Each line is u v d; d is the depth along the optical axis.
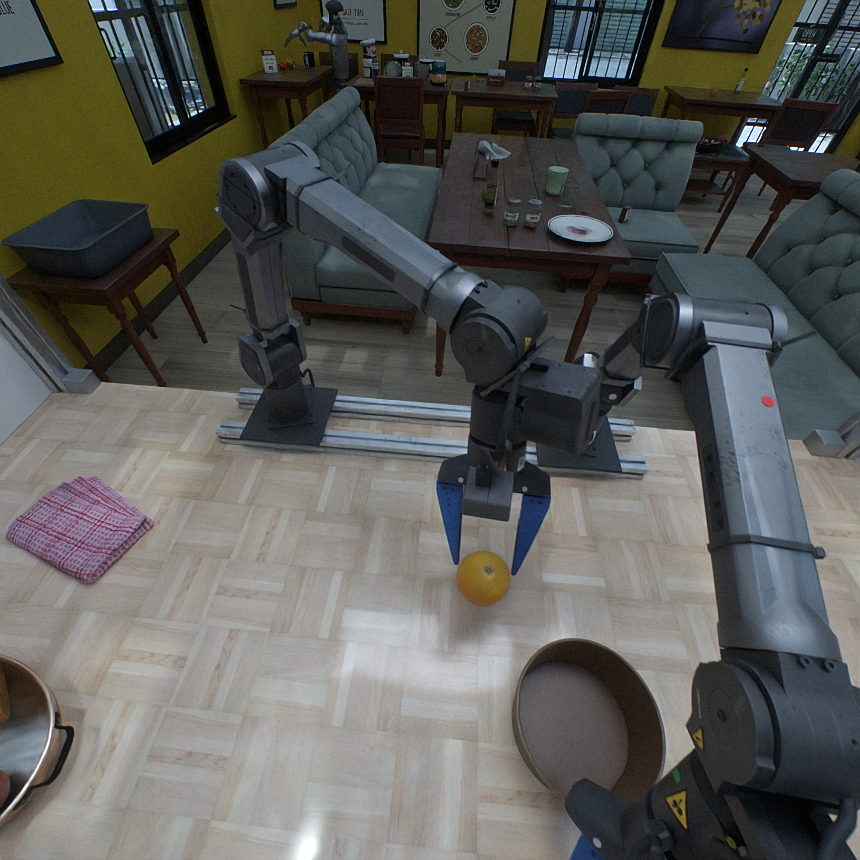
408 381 2.186
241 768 0.436
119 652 0.505
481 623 0.542
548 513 0.656
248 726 0.461
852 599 0.575
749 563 0.235
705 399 0.295
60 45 1.747
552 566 0.597
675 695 0.493
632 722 0.454
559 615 0.552
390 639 0.526
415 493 0.674
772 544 0.236
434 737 0.459
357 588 0.568
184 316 2.524
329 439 0.705
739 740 0.201
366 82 3.828
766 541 0.237
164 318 2.505
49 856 0.385
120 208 1.821
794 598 0.224
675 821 0.244
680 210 3.942
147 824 0.404
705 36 4.045
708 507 0.273
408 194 2.861
